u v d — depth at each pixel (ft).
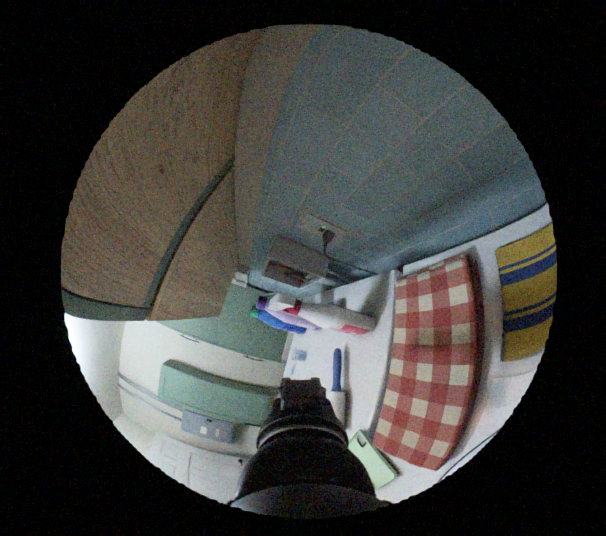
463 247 0.704
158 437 2.288
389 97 0.394
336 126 0.596
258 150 0.803
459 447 0.228
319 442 0.208
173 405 3.532
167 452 1.850
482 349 0.425
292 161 0.843
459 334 0.512
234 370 4.998
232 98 0.444
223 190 0.954
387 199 0.926
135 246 0.367
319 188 0.999
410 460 0.346
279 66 0.341
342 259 1.863
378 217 1.099
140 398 3.022
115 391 2.208
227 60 0.209
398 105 0.412
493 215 0.643
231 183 1.031
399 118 0.467
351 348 1.355
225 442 3.604
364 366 1.121
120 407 2.051
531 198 0.296
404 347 0.765
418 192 0.794
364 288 1.516
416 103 0.368
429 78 0.220
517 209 0.466
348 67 0.314
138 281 0.427
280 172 0.937
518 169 0.262
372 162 0.727
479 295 0.526
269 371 5.448
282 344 4.675
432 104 0.334
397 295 0.962
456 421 0.314
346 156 0.739
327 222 1.306
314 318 1.110
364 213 1.104
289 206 1.235
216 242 1.256
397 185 0.807
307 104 0.516
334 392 1.098
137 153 0.214
